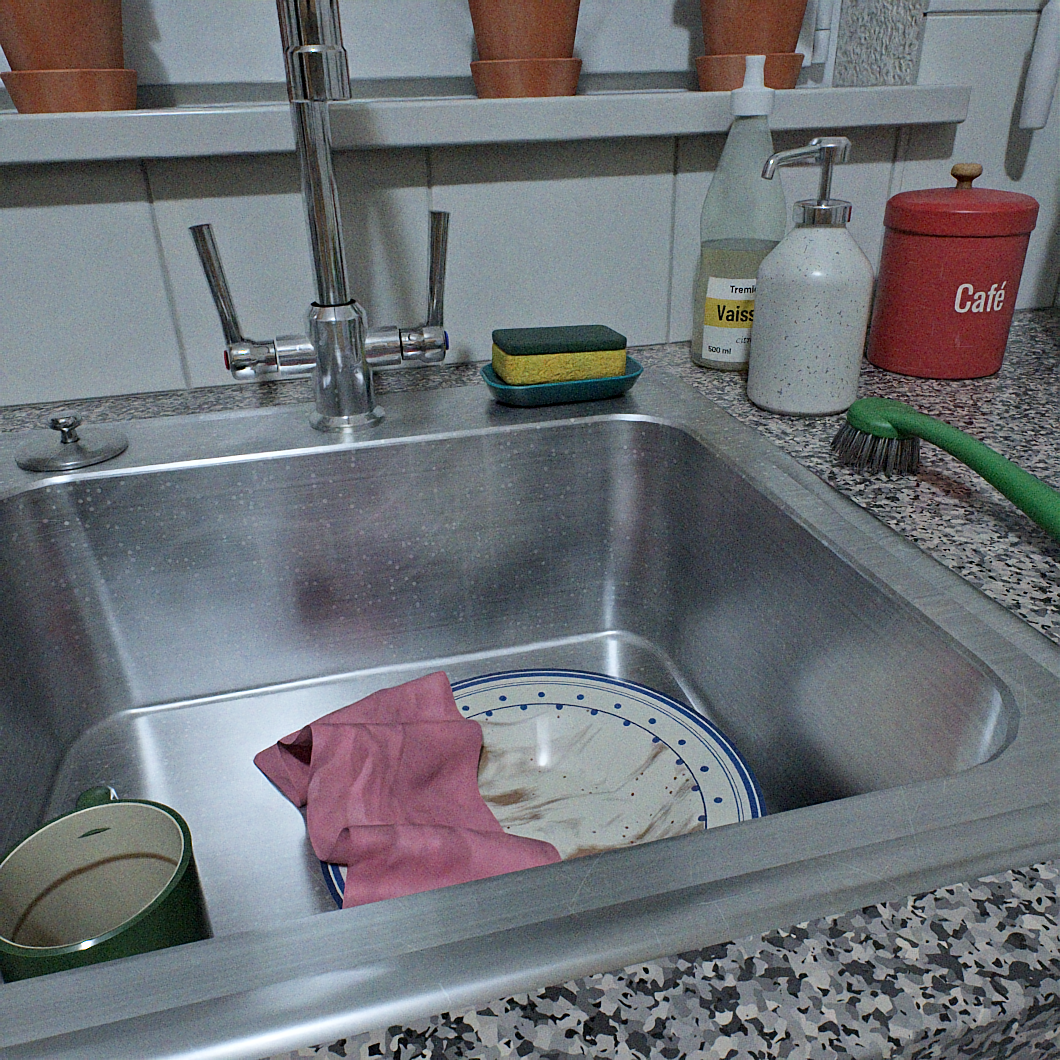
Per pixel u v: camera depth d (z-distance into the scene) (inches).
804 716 18.70
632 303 29.99
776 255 23.08
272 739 22.89
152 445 23.17
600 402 25.33
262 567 23.47
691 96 26.35
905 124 28.40
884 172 30.21
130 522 22.19
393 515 23.84
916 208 25.17
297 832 19.98
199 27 27.23
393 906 9.85
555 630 26.43
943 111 28.48
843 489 19.75
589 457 24.63
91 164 24.38
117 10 23.78
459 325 28.84
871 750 16.49
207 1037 8.47
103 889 16.29
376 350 23.39
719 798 18.58
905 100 28.01
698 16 30.65
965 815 10.83
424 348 23.69
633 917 9.56
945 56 29.01
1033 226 25.11
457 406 25.35
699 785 19.02
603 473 24.90
